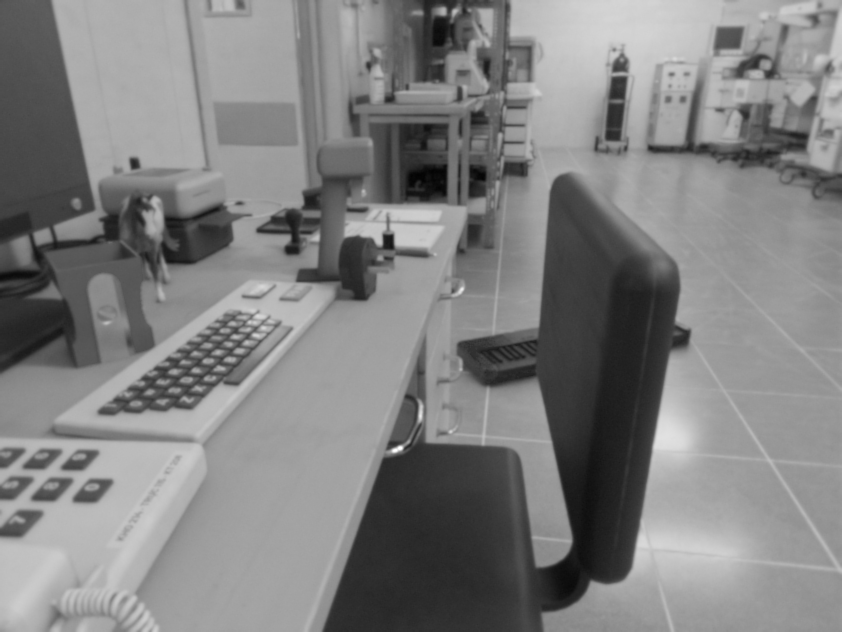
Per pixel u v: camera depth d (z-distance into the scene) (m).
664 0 7.719
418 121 2.650
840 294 2.893
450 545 0.735
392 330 0.680
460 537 0.747
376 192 3.337
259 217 1.216
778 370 2.161
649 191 5.397
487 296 2.887
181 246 0.900
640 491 0.465
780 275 3.166
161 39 1.253
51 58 0.735
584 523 0.495
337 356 0.618
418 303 0.759
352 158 0.773
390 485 0.842
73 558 0.317
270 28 2.430
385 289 0.809
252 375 0.552
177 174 0.916
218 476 0.435
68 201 0.775
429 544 0.736
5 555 0.273
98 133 1.078
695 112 7.845
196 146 1.415
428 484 0.844
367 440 0.477
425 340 0.979
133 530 0.336
